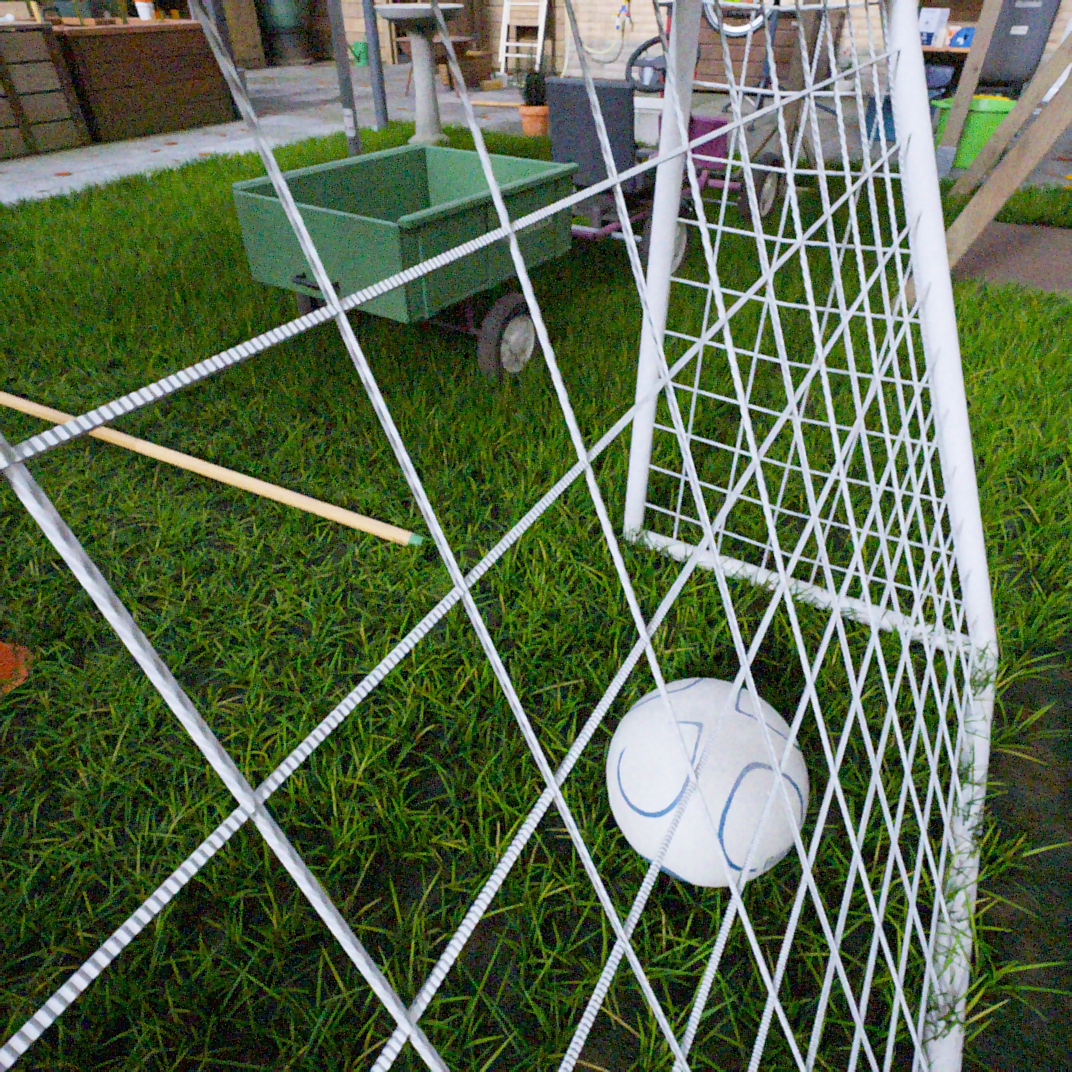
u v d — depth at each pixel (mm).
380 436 1504
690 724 708
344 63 2310
